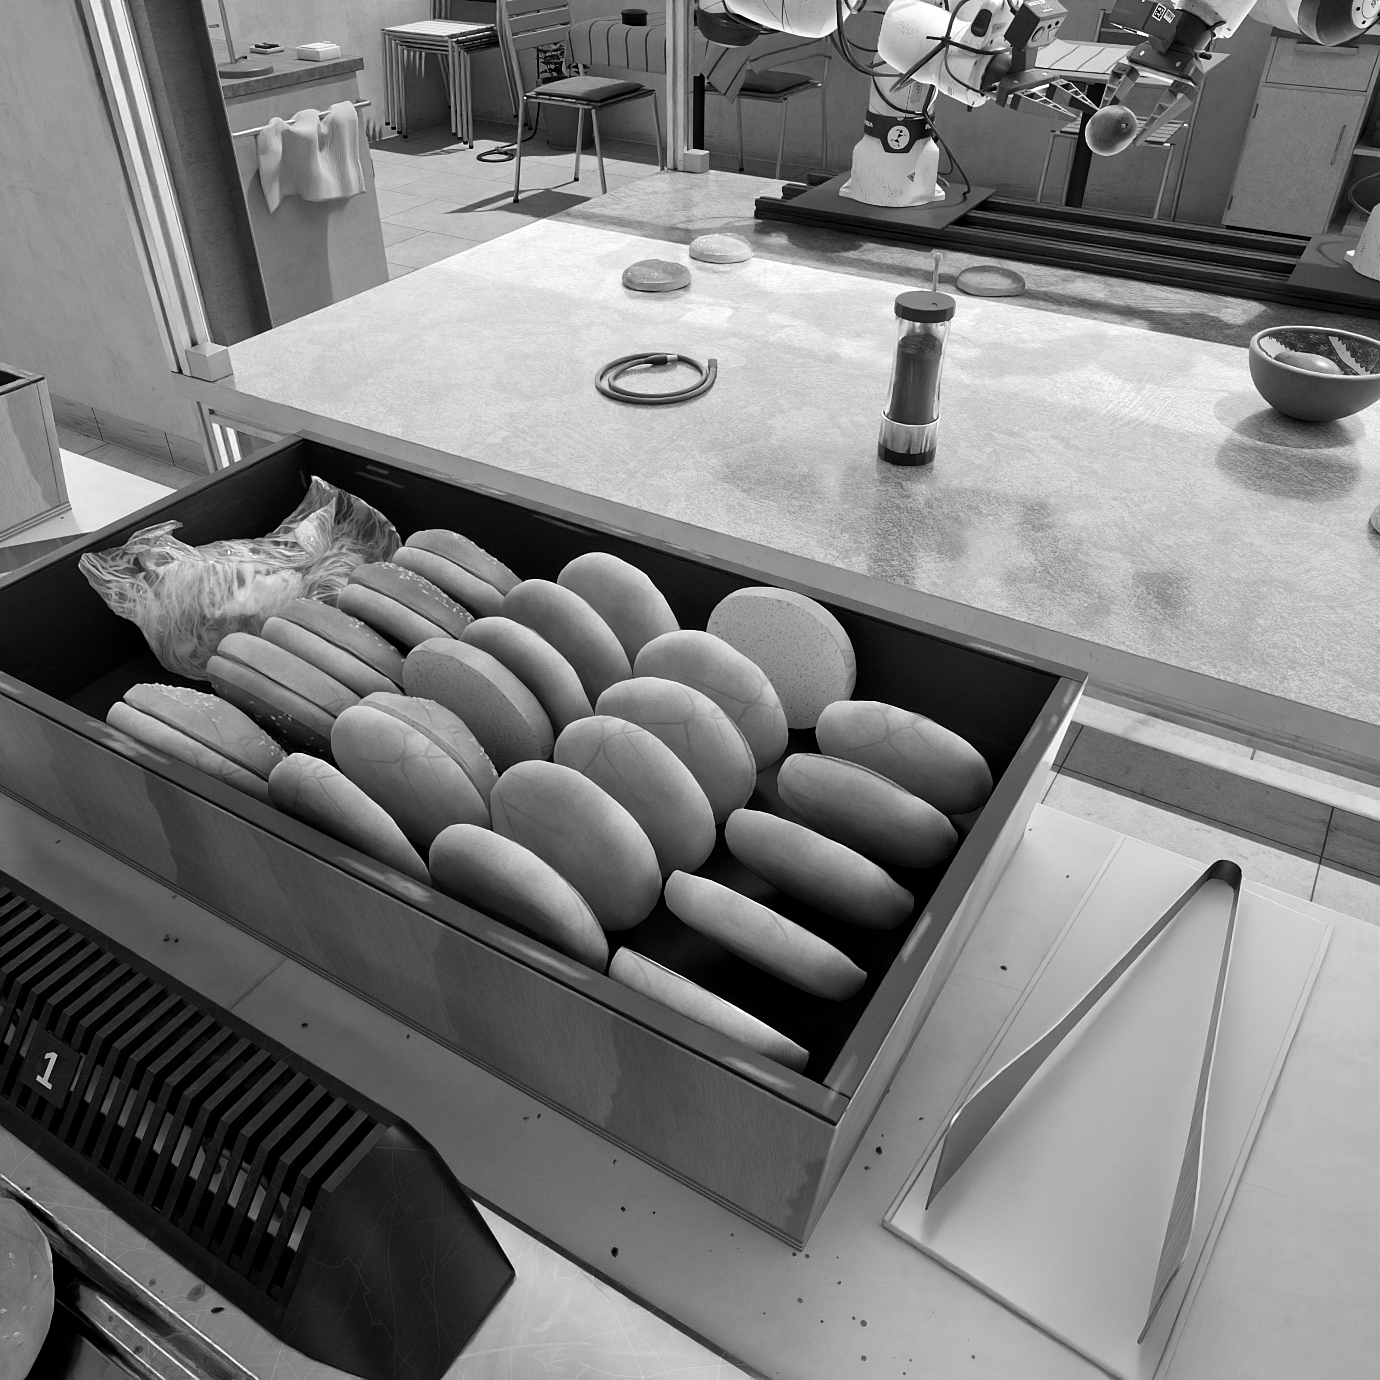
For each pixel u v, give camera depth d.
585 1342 0.493
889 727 0.640
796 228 2.049
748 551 1.185
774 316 1.696
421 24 5.960
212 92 2.557
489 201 5.235
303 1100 0.529
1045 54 3.945
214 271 2.726
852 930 0.646
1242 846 1.994
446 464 1.349
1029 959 0.683
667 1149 0.555
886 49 1.571
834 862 0.563
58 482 1.092
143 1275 0.516
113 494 1.142
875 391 1.479
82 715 0.651
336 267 3.174
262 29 5.392
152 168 1.377
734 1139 0.507
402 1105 0.606
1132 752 2.192
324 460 0.937
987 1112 0.566
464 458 1.328
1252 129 4.325
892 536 1.185
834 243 1.979
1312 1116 0.602
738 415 1.420
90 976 0.585
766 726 0.683
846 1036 0.591
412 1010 0.626
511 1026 0.564
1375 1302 0.527
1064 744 2.210
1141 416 1.420
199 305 2.727
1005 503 1.242
